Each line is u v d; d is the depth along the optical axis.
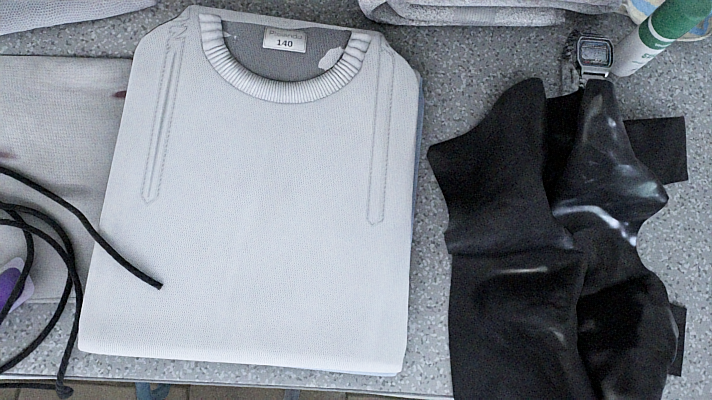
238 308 0.416
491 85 0.516
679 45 0.541
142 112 0.441
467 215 0.427
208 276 0.419
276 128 0.447
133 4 0.491
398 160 0.455
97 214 0.459
